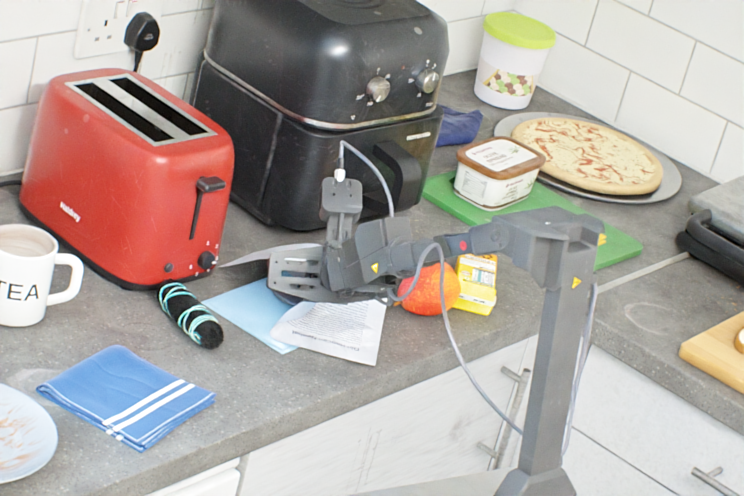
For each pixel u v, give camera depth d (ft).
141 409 7.013
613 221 9.516
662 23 10.350
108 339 7.427
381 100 8.281
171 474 6.849
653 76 10.457
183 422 7.036
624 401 8.620
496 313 8.364
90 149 7.722
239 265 8.207
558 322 6.059
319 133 8.246
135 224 7.648
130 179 7.597
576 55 10.763
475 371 8.417
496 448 8.948
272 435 7.243
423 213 9.090
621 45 10.552
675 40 10.318
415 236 8.851
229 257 8.250
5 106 8.266
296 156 8.293
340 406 7.525
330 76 8.152
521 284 8.668
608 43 10.606
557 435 6.249
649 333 8.533
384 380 7.692
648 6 10.386
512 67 10.352
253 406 7.243
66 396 6.957
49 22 8.227
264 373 7.473
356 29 8.191
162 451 6.840
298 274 8.231
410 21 8.428
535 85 10.528
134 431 6.867
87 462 6.674
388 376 7.701
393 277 6.822
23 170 8.516
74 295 7.449
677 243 9.323
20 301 7.286
